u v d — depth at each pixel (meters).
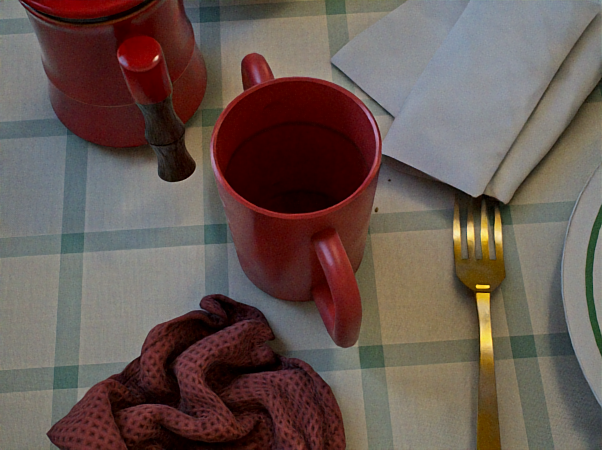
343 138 0.487
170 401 0.483
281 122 0.488
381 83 0.575
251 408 0.479
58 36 0.483
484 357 0.486
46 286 0.523
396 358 0.501
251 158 0.499
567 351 0.502
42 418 0.489
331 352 0.503
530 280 0.520
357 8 0.607
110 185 0.551
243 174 0.502
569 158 0.555
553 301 0.515
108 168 0.556
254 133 0.485
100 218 0.541
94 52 0.489
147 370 0.476
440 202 0.543
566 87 0.556
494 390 0.480
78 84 0.517
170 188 0.550
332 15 0.605
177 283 0.523
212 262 0.528
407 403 0.490
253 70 0.481
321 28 0.601
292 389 0.474
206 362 0.472
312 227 0.435
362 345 0.505
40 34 0.496
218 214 0.542
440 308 0.514
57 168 0.557
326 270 0.433
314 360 0.501
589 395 0.491
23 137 0.567
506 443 0.480
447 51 0.564
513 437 0.481
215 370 0.488
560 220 0.537
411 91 0.561
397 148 0.538
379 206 0.542
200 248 0.532
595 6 0.570
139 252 0.531
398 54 0.584
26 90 0.582
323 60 0.589
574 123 0.566
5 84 0.585
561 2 0.570
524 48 0.556
